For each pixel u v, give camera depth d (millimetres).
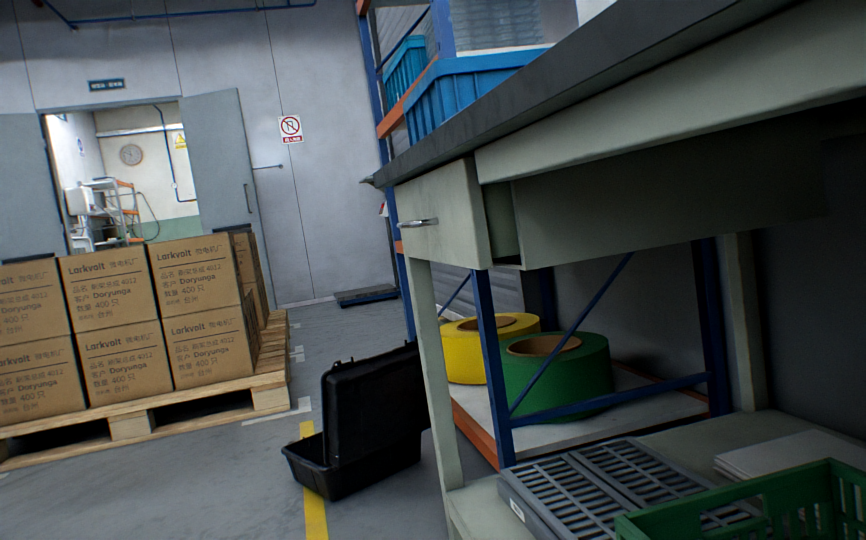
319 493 1575
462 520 1045
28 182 4978
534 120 482
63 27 5094
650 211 711
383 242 5826
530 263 679
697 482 963
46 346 2273
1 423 2254
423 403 1577
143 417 2274
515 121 470
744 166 737
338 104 5655
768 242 1270
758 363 1308
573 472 1065
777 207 751
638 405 1556
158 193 8758
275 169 5556
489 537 976
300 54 5551
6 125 4898
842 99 255
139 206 8709
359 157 5728
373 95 2176
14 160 4926
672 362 1682
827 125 1023
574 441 1418
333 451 1443
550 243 684
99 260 2301
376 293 5125
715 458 1126
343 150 5689
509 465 1338
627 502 932
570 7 1887
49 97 5099
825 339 1173
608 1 382
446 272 3733
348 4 5626
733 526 707
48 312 2269
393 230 2220
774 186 749
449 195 746
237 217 5312
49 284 2265
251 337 2635
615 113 370
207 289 2397
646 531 678
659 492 953
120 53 5205
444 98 823
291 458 1625
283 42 5511
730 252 1302
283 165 5571
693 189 722
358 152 5723
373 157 5758
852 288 1096
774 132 744
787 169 752
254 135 5497
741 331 1311
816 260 1162
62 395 2295
